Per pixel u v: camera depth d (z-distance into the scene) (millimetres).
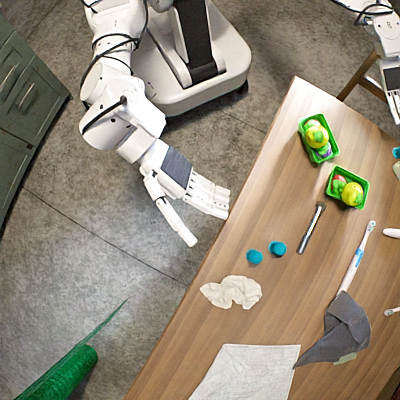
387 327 631
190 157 1469
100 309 1373
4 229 1432
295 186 689
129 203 1443
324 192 678
